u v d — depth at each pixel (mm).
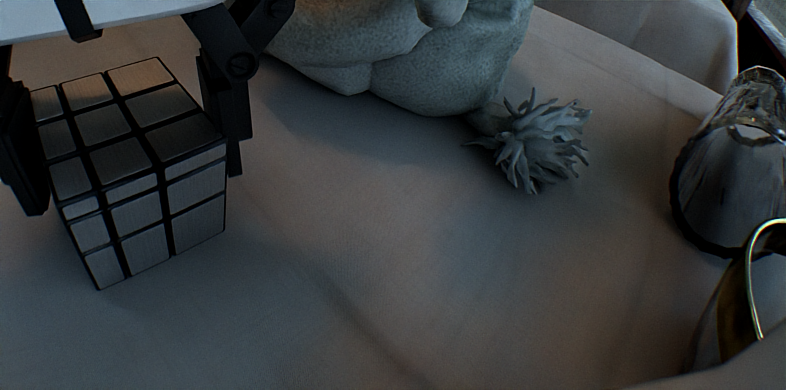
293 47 196
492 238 134
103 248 102
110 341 94
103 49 260
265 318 108
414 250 133
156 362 90
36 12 85
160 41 277
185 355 93
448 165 177
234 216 149
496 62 197
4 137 98
